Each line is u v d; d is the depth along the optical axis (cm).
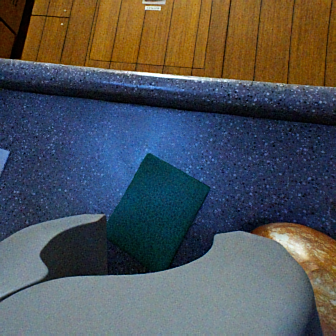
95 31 137.5
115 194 27.5
